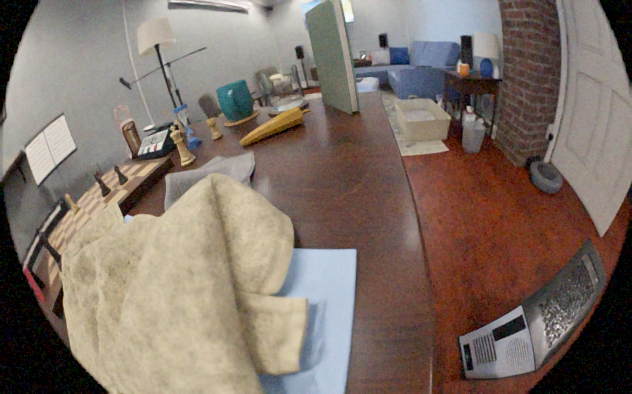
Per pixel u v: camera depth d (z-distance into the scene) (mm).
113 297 53
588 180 351
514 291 388
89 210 189
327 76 370
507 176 954
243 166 238
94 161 847
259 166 248
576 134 497
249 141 312
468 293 508
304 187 194
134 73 1212
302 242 136
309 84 4742
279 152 272
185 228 92
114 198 211
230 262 97
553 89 609
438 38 2239
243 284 89
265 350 58
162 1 1310
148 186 255
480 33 971
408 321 71
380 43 3700
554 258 349
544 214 581
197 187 124
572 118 529
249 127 404
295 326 71
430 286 85
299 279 106
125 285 67
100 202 208
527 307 138
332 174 203
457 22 1562
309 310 87
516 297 359
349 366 56
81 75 636
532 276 379
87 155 779
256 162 260
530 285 353
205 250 86
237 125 441
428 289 84
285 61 4634
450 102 1812
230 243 110
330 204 166
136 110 1292
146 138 423
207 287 68
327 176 202
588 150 366
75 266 54
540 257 419
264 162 255
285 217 143
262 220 123
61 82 437
